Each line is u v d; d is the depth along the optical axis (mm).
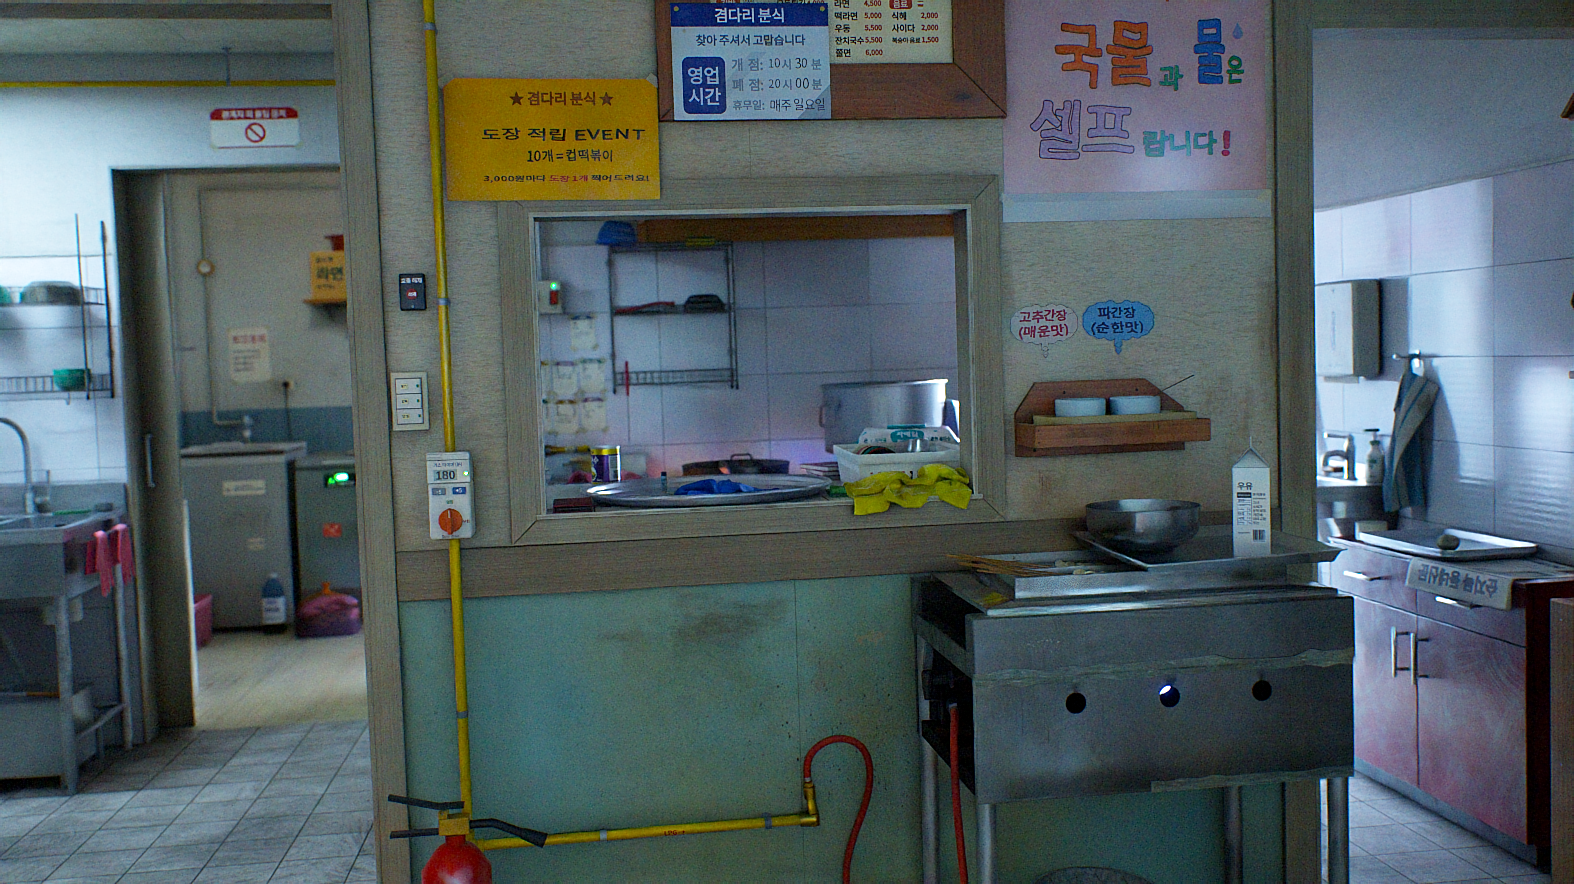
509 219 2894
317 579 7257
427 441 2911
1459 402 4102
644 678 2998
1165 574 2692
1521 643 3434
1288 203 3120
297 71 5027
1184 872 3188
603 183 2914
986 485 3061
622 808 3007
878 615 3060
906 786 3089
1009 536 3078
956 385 5414
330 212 7755
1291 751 2641
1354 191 4616
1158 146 3086
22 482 4977
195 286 7681
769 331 5305
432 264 2893
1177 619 2592
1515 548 3749
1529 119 3750
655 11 2904
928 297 5381
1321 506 4395
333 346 7796
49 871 3792
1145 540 2843
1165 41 3075
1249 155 3115
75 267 4962
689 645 3007
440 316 2858
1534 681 3423
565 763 2985
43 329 4959
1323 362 4667
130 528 5030
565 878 2999
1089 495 3110
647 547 2972
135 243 5135
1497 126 3882
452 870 2749
